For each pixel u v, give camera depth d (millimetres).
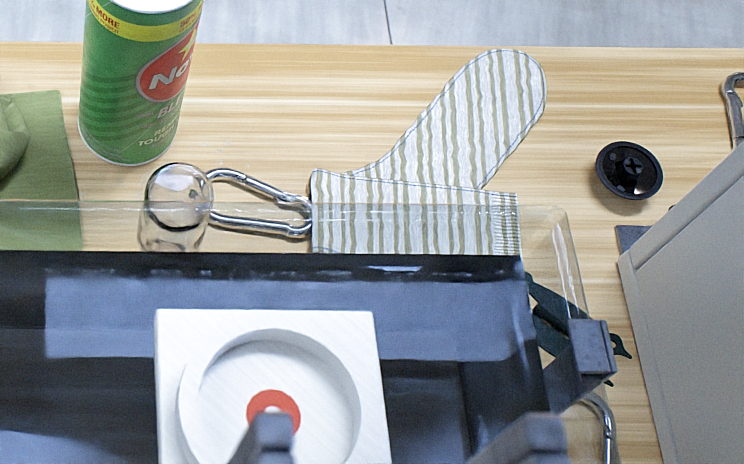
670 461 703
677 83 836
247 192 794
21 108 822
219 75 837
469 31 1789
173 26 664
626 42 1781
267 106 825
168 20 656
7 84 832
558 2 1814
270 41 1779
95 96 746
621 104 827
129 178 799
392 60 843
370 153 809
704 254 669
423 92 831
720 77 838
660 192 796
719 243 654
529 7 1810
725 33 1790
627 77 838
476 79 833
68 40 1778
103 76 719
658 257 719
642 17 1802
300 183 798
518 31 1790
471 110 822
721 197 653
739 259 636
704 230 669
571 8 1809
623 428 722
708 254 665
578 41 1782
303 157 807
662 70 841
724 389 648
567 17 1802
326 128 817
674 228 701
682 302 691
